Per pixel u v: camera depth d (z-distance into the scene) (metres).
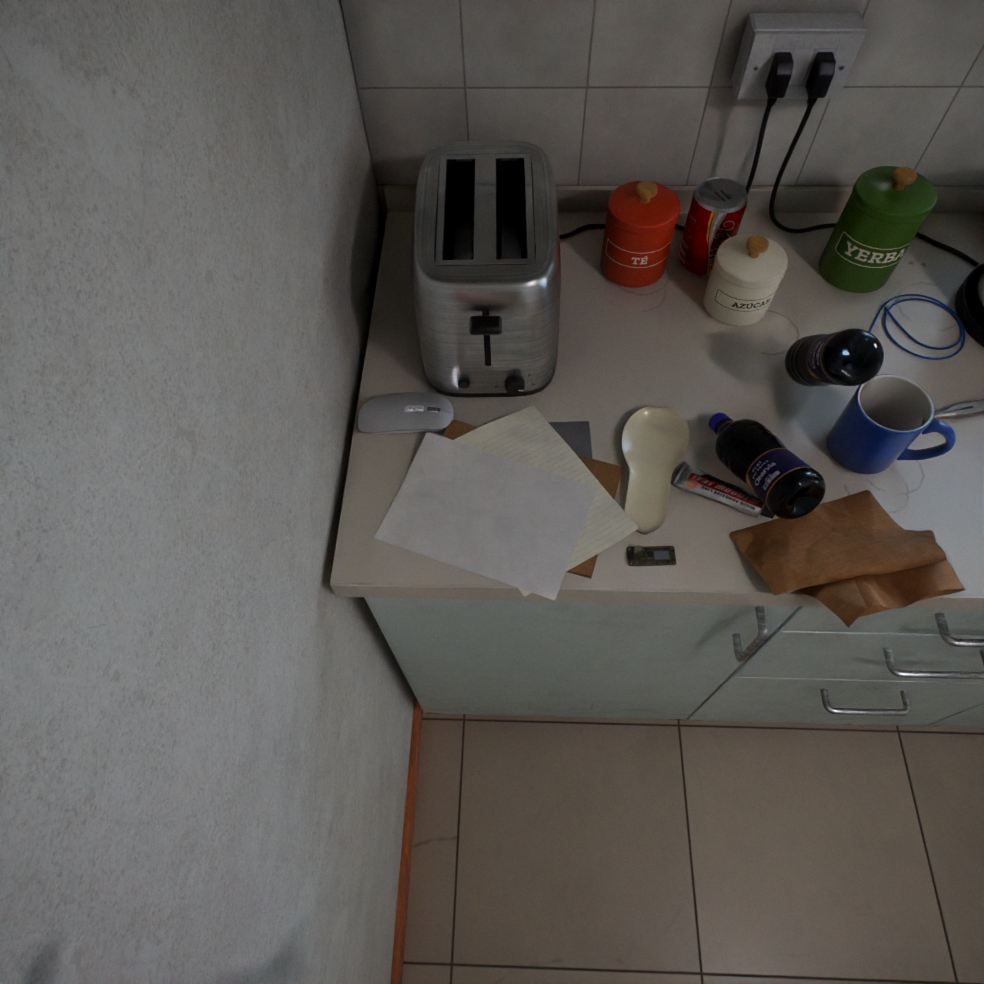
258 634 0.624
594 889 1.437
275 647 0.668
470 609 0.937
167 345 0.456
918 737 1.567
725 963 1.374
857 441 0.818
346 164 0.899
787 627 0.964
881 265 0.955
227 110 0.541
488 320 0.777
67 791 0.362
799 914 1.411
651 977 1.365
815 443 0.884
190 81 0.480
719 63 0.901
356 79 0.931
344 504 0.855
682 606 0.905
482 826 1.496
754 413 0.908
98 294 0.381
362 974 1.071
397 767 1.357
